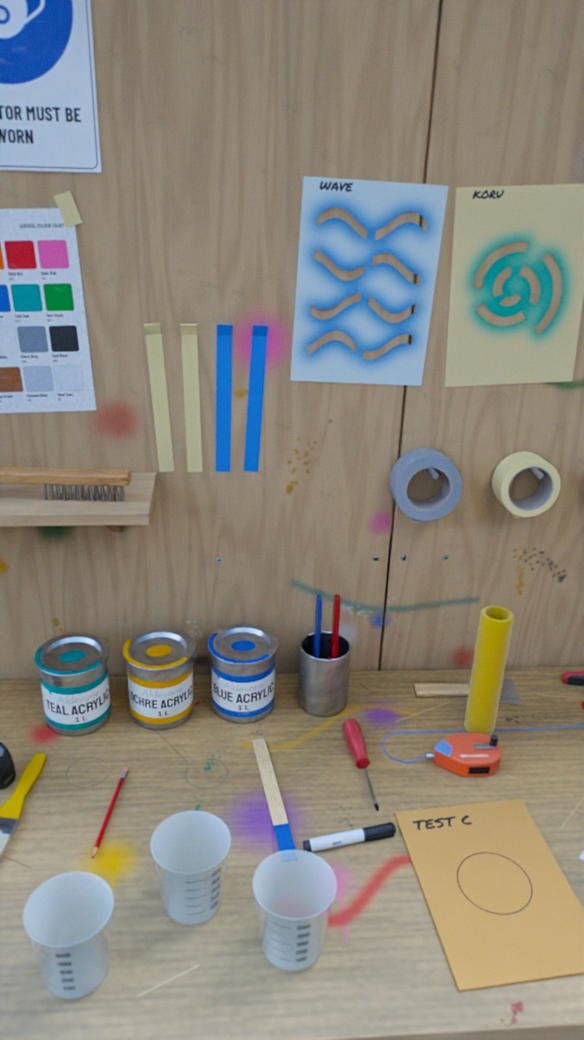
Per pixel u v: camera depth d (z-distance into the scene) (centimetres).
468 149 116.3
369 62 110.6
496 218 120.6
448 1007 95.1
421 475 138.0
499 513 142.4
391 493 137.0
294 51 109.4
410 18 108.7
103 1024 92.2
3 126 110.4
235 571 143.3
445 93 113.0
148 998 95.0
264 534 140.6
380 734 137.6
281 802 122.6
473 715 136.3
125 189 115.2
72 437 130.4
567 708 145.3
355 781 127.5
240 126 112.8
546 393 133.3
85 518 119.3
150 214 116.8
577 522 144.4
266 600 146.4
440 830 118.6
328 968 99.1
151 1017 93.0
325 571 144.8
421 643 153.1
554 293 126.3
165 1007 94.1
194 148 113.6
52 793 123.4
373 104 112.9
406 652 153.8
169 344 125.1
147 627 147.0
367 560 144.4
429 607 149.8
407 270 123.0
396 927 104.5
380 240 120.7
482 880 110.9
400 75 111.6
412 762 131.7
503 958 100.5
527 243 122.7
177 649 136.8
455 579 147.6
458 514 141.8
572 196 120.1
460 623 151.8
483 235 121.5
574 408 134.9
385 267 122.4
